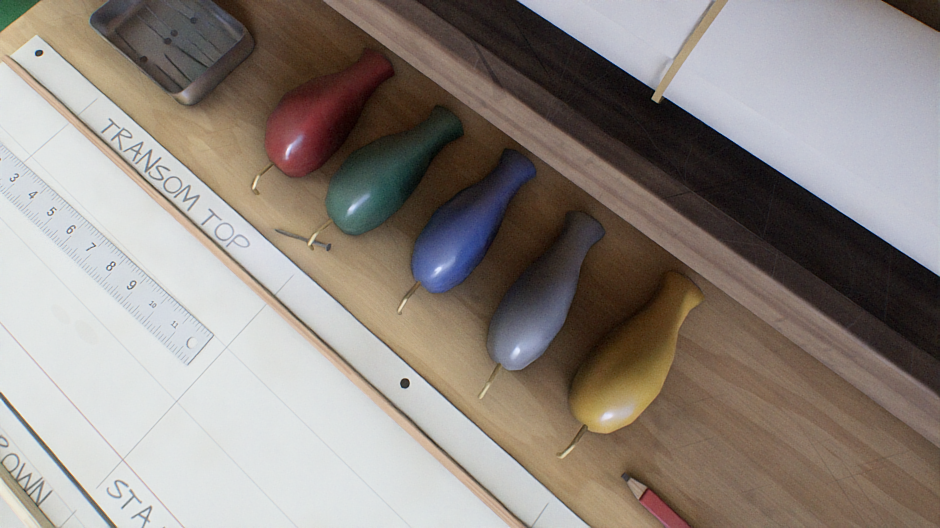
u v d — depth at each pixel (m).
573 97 0.191
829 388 0.333
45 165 0.386
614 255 0.363
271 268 0.358
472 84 0.192
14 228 0.371
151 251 0.364
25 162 0.387
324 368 0.337
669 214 0.168
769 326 0.346
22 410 0.332
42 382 0.337
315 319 0.347
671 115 0.188
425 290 0.358
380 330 0.350
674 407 0.331
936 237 0.140
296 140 0.350
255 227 0.374
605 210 0.373
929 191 0.131
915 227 0.142
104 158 0.387
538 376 0.339
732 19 0.138
